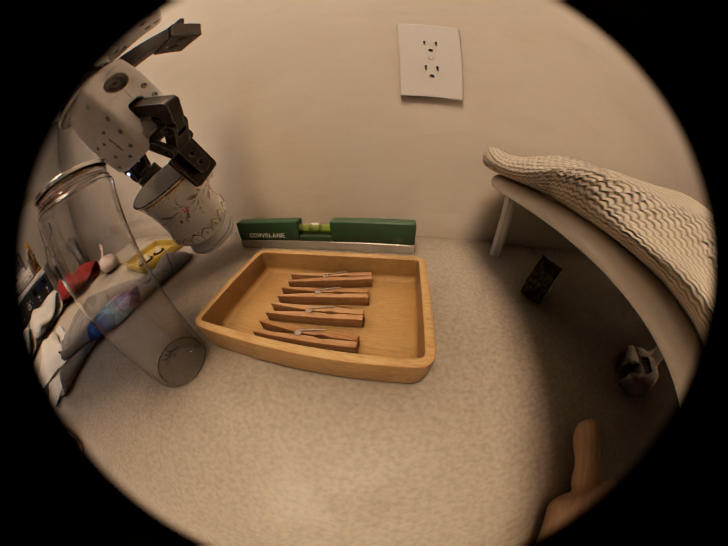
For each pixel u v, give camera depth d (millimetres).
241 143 225
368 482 58
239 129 212
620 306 129
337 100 185
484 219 250
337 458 71
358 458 71
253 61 146
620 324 109
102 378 64
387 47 134
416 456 70
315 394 105
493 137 184
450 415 89
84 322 99
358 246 244
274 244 260
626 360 66
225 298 145
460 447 71
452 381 109
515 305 160
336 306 163
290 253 192
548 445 54
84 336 74
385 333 139
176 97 62
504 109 158
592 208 51
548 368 101
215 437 69
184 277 207
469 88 153
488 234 262
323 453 73
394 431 85
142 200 127
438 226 269
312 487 54
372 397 104
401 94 169
